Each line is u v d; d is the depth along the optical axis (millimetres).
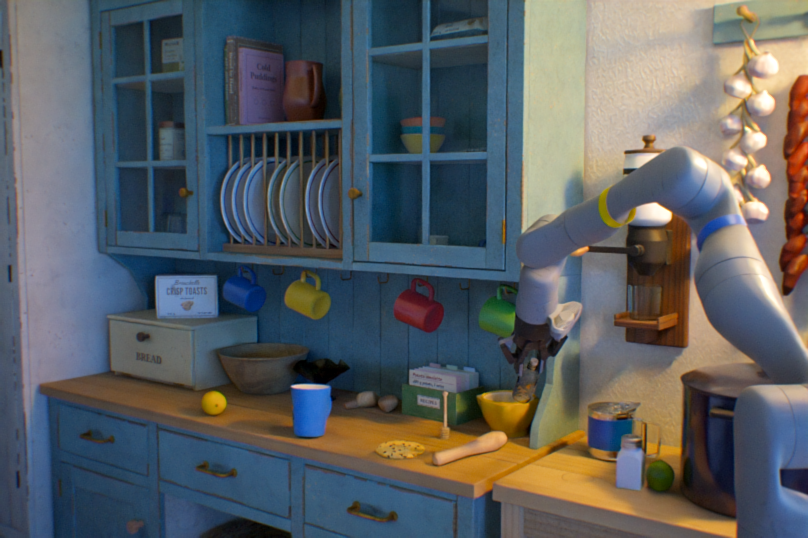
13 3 2436
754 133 1754
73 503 2524
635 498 1611
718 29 1814
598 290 2032
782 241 1789
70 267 2617
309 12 2454
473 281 2202
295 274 2556
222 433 2097
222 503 2147
